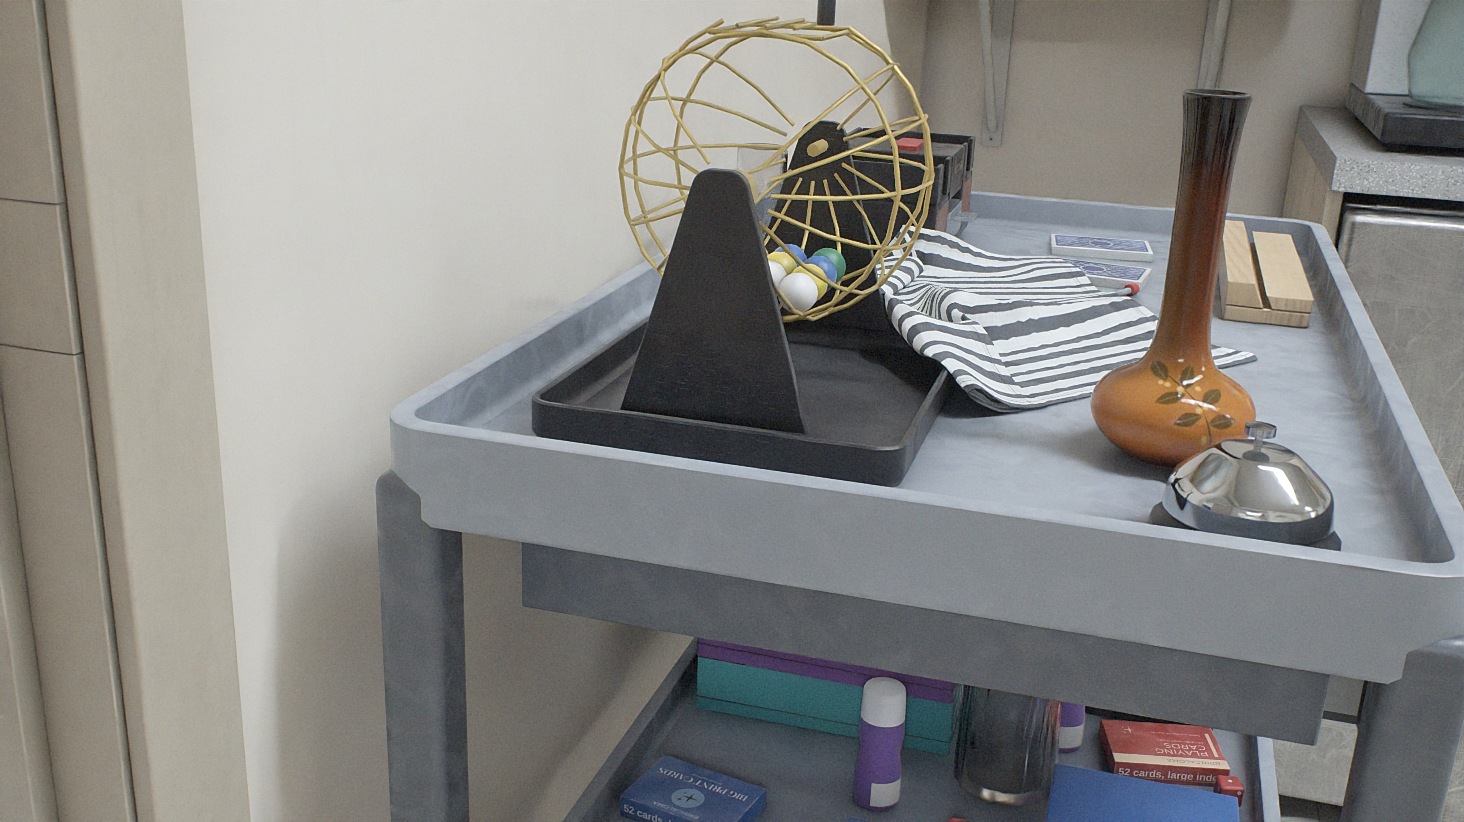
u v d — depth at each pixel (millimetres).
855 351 919
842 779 1144
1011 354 943
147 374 591
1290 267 1137
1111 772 1160
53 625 613
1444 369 1739
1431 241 1700
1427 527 647
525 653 1055
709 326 711
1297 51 2241
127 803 634
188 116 595
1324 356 972
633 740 1135
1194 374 736
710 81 1304
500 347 819
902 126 2289
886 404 817
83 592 603
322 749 790
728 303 704
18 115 539
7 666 609
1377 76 1940
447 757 748
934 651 736
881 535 630
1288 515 623
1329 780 1938
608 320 956
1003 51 2364
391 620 723
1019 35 2354
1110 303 1022
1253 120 2290
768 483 639
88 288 559
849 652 751
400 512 701
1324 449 790
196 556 639
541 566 791
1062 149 2389
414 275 821
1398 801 598
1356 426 831
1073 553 607
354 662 812
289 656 746
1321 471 756
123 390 578
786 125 1586
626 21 1086
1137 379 744
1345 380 918
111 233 560
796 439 705
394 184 787
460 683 751
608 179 1092
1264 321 1048
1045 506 695
